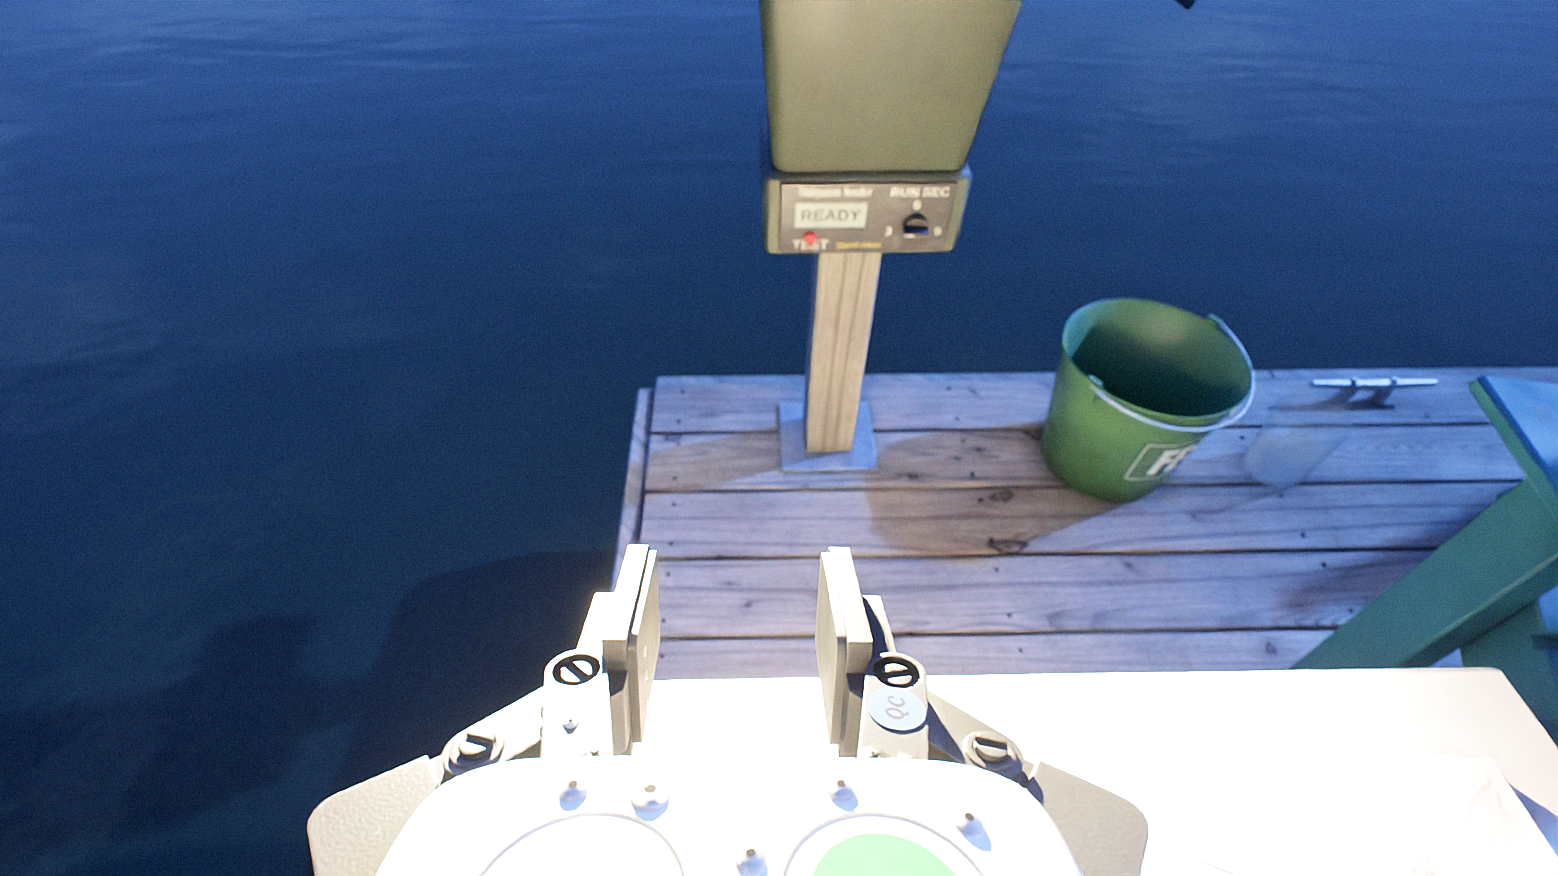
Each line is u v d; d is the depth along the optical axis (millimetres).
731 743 473
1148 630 1162
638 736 161
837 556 181
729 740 474
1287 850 420
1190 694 496
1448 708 489
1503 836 425
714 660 1121
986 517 1304
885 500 1329
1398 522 1299
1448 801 437
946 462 1390
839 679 156
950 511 1313
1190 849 420
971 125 849
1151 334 1331
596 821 104
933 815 106
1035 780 132
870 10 746
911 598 1194
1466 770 449
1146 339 1340
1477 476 1371
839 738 162
